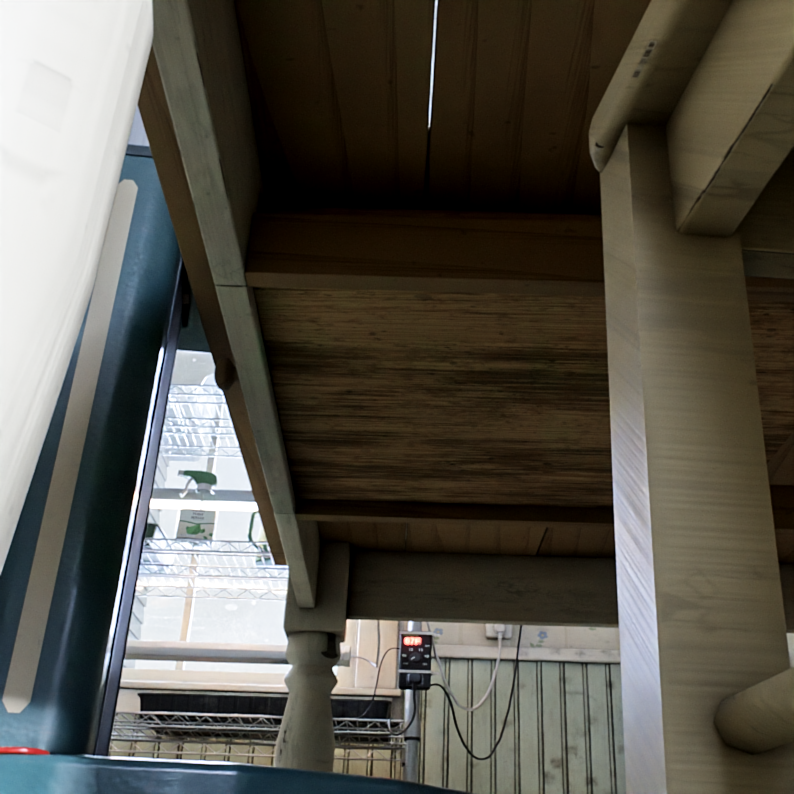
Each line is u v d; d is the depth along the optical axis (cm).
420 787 75.1
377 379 98.7
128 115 30.7
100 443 94.7
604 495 122.6
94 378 97.7
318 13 71.6
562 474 117.4
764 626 31.8
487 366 95.8
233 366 106.2
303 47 74.4
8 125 26.5
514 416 104.8
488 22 71.8
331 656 160.3
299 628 160.7
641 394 35.4
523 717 303.0
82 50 28.9
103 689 89.5
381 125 81.3
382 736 272.0
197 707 264.4
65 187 27.1
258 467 142.0
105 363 98.6
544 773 295.6
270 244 81.3
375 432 109.1
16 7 28.1
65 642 86.0
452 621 166.5
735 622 31.8
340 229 82.1
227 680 316.2
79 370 97.9
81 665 85.8
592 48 73.6
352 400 102.7
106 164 29.0
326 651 159.8
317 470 118.5
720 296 37.4
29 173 26.4
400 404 103.2
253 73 76.8
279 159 85.2
